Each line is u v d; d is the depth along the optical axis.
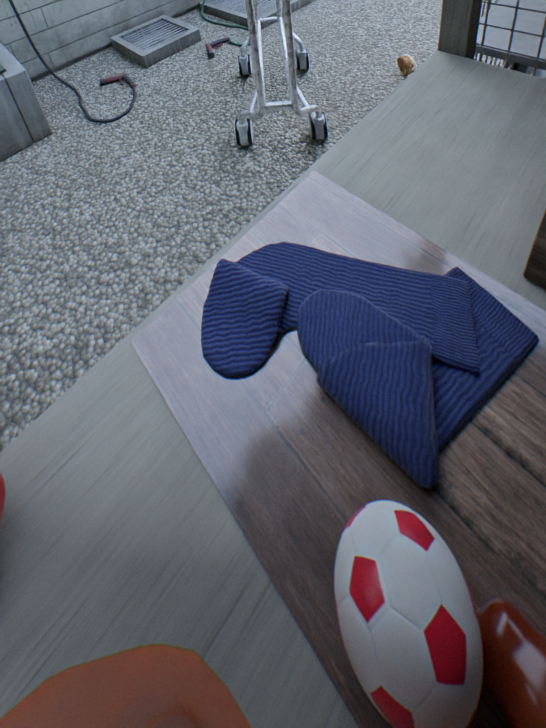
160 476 0.285
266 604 0.231
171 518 0.266
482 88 0.624
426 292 0.360
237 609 0.231
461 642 0.180
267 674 0.212
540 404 0.291
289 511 0.261
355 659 0.188
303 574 0.238
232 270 0.389
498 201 0.444
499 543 0.239
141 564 0.251
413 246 0.410
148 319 0.382
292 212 0.467
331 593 0.231
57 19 2.318
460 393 0.298
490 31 0.930
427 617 0.183
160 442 0.301
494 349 0.320
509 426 0.283
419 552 0.200
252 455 0.288
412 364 0.302
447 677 0.173
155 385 0.334
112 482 0.286
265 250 0.423
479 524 0.246
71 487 0.286
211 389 0.326
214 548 0.252
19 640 0.232
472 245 0.403
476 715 0.195
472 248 0.401
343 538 0.219
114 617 0.235
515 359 0.312
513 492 0.256
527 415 0.286
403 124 0.575
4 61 1.783
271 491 0.270
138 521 0.267
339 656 0.213
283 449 0.288
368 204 0.462
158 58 2.313
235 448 0.292
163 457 0.294
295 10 2.715
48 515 0.275
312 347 0.336
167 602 0.237
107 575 0.249
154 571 0.248
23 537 0.268
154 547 0.256
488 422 0.286
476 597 0.224
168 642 0.225
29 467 0.299
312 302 0.366
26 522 0.274
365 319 0.344
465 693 0.174
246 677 0.212
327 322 0.349
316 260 0.405
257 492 0.271
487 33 0.924
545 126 0.534
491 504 0.252
